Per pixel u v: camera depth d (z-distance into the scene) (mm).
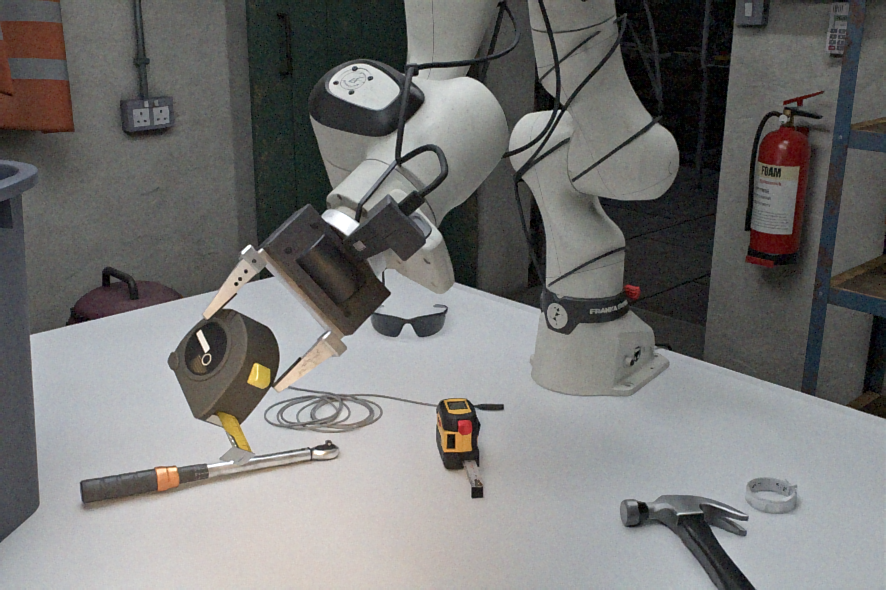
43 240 2857
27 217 2810
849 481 1215
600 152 1328
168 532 1096
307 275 834
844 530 1110
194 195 3165
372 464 1247
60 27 2543
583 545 1078
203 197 3190
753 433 1337
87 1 2791
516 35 1010
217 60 3115
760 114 3104
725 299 3332
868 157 2896
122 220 3013
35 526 1105
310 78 3231
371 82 905
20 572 1022
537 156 1407
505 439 1315
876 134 2419
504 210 4123
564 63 1294
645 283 4444
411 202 759
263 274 3256
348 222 844
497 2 1064
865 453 1285
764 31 3038
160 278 3147
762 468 1245
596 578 1020
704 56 6070
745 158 3172
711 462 1259
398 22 3470
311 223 838
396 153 854
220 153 3197
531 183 1434
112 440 1304
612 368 1443
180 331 1687
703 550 1031
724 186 3246
